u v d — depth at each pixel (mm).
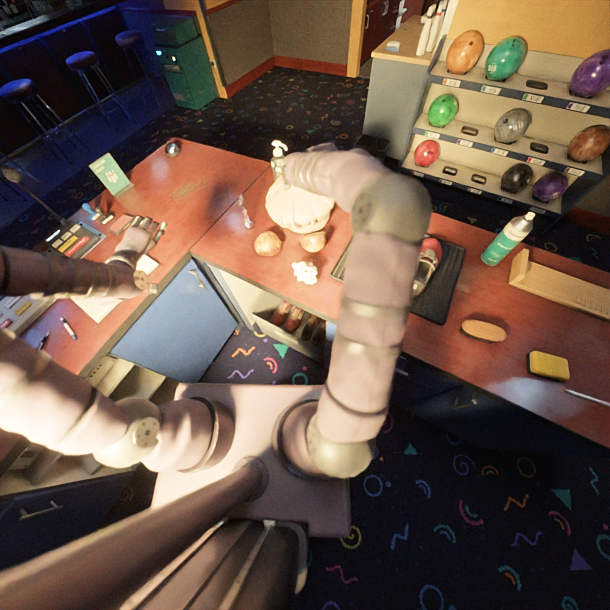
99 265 458
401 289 285
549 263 866
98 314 846
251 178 1176
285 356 1683
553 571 1099
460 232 953
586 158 1570
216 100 3589
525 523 1191
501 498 1247
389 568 1146
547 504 1221
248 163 1237
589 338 729
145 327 966
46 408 300
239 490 385
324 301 839
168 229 1044
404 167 2212
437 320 781
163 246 999
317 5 3232
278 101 3450
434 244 862
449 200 2279
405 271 277
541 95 1419
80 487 976
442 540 1183
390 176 269
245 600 265
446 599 1080
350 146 2807
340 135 2929
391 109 2166
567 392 661
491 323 771
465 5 1463
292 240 974
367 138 2376
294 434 453
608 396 649
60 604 111
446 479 1304
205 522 262
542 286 805
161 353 1110
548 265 862
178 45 2837
